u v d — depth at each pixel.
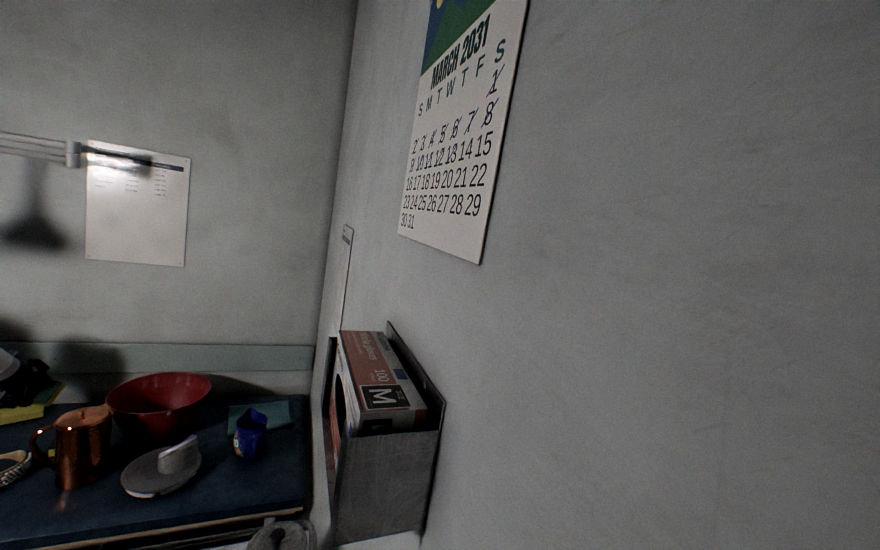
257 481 1.071
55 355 1.258
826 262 0.090
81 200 1.215
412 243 0.417
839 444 0.085
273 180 1.420
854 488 0.082
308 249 1.520
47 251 1.207
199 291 1.399
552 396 0.176
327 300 1.323
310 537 0.664
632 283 0.141
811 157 0.095
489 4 0.281
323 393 0.441
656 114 0.139
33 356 1.236
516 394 0.203
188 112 1.277
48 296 1.231
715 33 0.121
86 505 0.908
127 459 1.071
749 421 0.102
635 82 0.149
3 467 0.975
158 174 1.276
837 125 0.091
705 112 0.122
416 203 0.407
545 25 0.214
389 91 0.636
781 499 0.094
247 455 1.136
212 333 1.445
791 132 0.099
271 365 1.543
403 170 0.489
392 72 0.628
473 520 0.232
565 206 0.181
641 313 0.136
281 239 1.473
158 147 1.264
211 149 1.324
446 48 0.366
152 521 0.911
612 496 0.140
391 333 0.450
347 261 0.891
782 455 0.094
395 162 0.537
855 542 0.081
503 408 0.214
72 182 1.197
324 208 1.512
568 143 0.184
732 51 0.116
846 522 0.083
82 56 1.147
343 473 0.265
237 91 1.319
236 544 0.662
